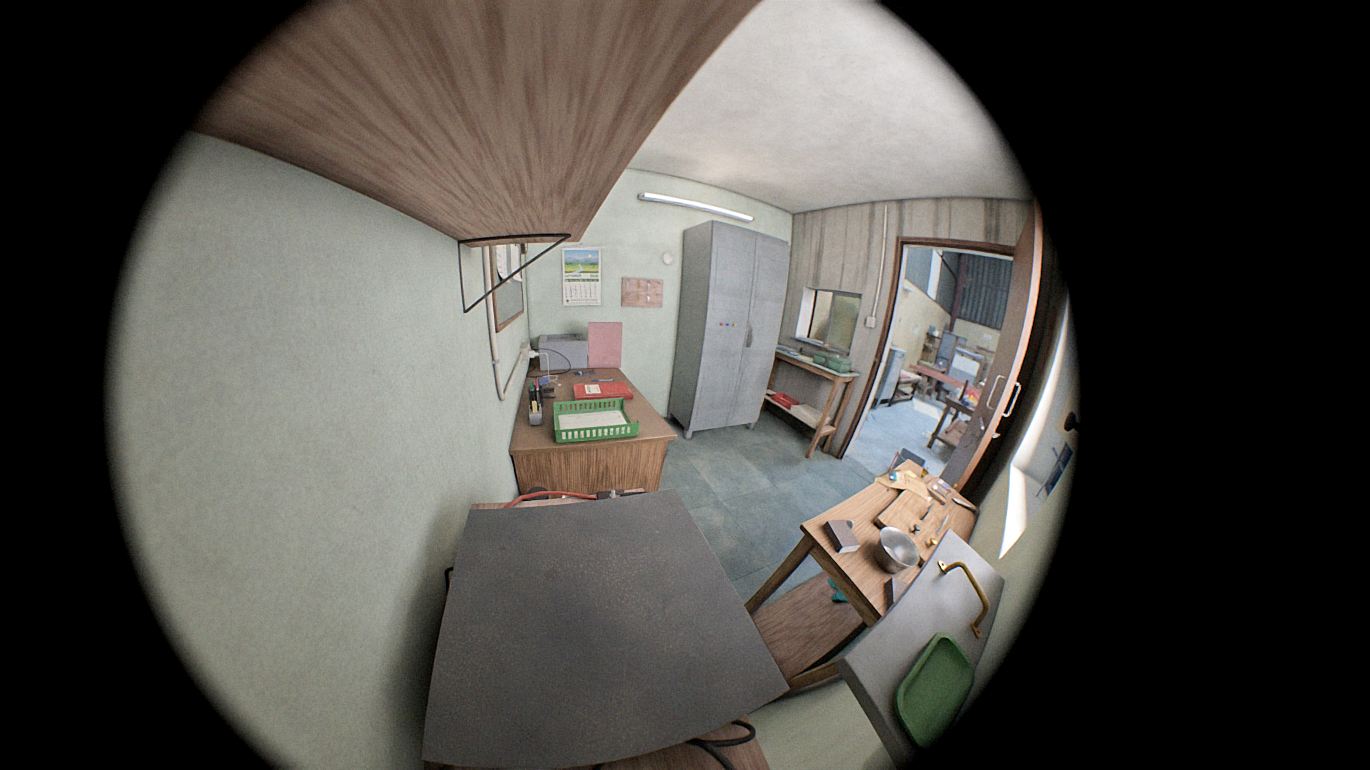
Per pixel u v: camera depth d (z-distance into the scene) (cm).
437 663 13.1
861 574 35.6
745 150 110.7
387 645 14.0
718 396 216.4
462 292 48.2
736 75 51.8
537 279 195.3
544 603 19.9
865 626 58.4
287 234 8.7
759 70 44.7
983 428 36.1
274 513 8.3
